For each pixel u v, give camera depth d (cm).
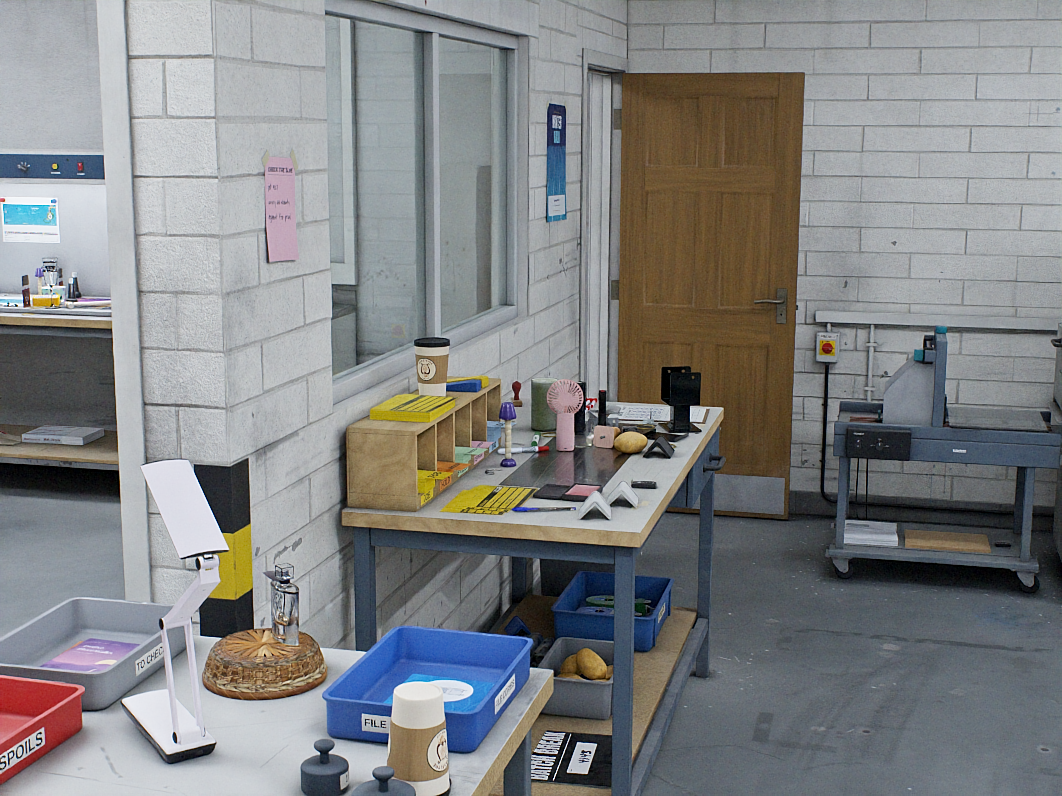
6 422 768.2
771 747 419.8
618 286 667.0
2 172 673.0
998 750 418.5
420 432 334.8
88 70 721.3
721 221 645.5
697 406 463.6
